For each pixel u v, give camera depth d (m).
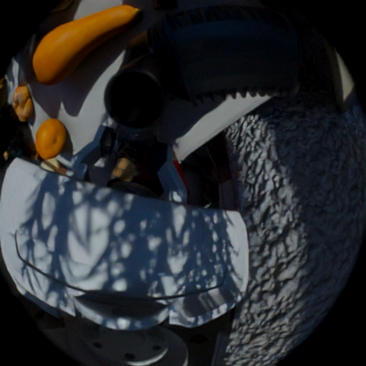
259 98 0.122
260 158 0.148
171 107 0.151
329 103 0.057
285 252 0.081
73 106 0.138
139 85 0.053
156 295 0.054
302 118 0.101
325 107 0.065
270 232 0.104
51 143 0.131
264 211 0.120
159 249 0.063
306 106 0.096
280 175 0.117
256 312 0.068
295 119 0.111
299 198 0.089
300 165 0.098
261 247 0.105
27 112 0.097
